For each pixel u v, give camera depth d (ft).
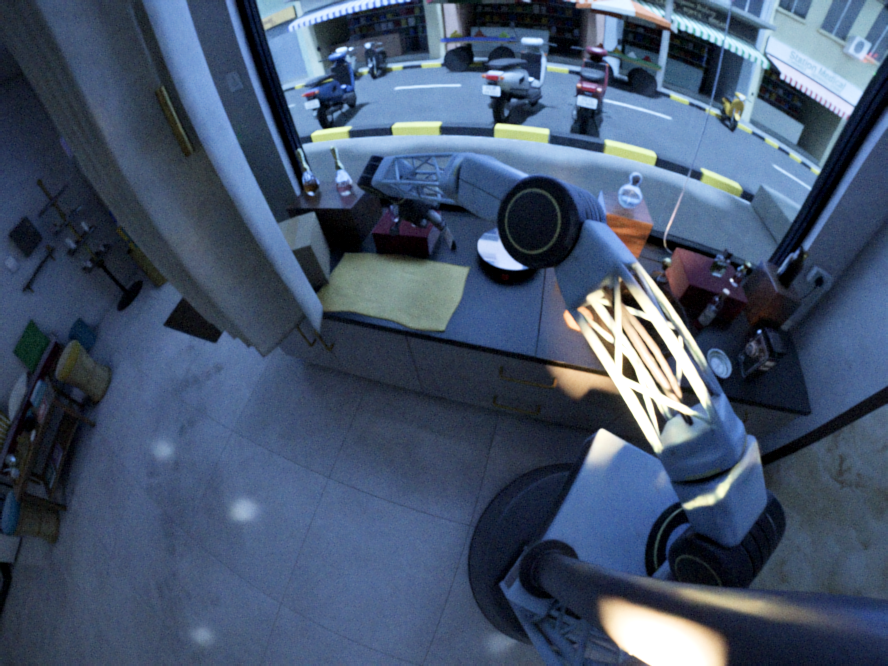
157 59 0.765
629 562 1.022
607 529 1.140
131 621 2.042
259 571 2.992
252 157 3.585
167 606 2.430
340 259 3.404
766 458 2.165
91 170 1.098
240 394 4.594
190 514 3.419
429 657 2.327
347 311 2.930
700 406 0.896
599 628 0.423
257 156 3.556
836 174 0.995
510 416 3.995
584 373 2.494
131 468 3.831
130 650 1.655
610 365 0.990
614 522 1.152
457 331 2.667
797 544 1.111
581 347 2.443
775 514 0.549
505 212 1.159
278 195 4.139
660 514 1.116
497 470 3.609
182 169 1.308
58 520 2.816
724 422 0.686
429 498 3.499
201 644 2.154
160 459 3.953
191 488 3.669
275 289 2.393
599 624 0.422
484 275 3.016
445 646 2.406
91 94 0.559
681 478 0.790
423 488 3.578
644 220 2.172
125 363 5.359
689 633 0.183
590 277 0.975
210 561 3.014
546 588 0.855
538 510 2.454
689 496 0.760
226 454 3.995
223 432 4.213
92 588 2.171
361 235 3.449
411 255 3.298
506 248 1.202
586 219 0.989
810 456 1.415
